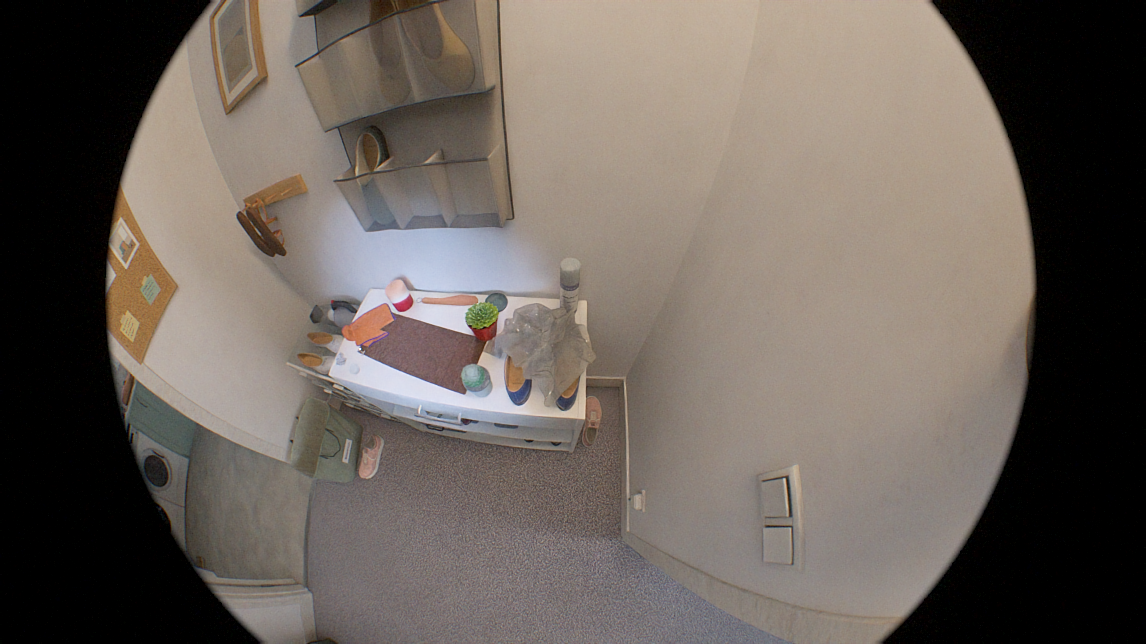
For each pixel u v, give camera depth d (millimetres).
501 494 1009
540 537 886
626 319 915
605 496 1025
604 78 365
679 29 275
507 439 1130
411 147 448
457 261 729
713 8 228
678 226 607
